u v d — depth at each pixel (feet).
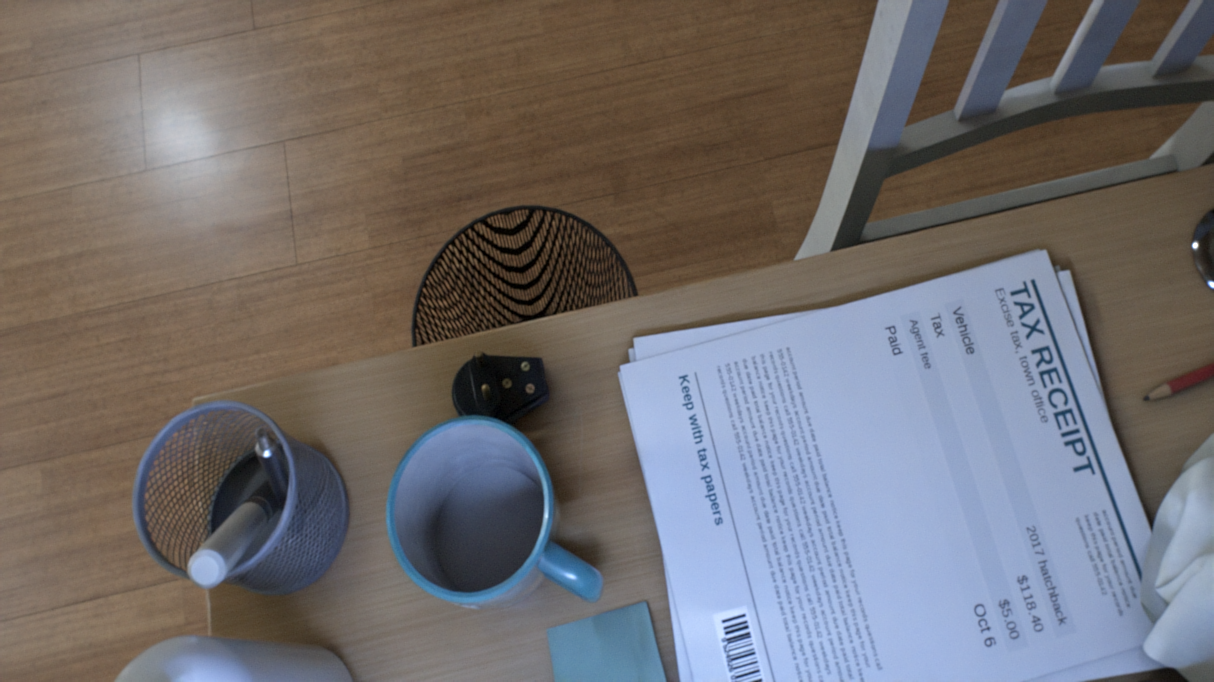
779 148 4.775
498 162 4.774
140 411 4.450
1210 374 1.874
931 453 1.830
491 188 4.736
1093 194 2.006
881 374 1.873
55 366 4.515
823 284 1.960
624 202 4.706
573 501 1.846
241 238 4.681
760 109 4.835
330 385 1.915
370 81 4.908
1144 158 4.734
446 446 1.645
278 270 4.633
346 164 4.782
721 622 1.750
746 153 4.770
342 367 1.925
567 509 1.842
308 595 1.804
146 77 4.932
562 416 1.892
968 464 1.823
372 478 1.863
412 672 1.764
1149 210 1.994
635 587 1.800
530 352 1.928
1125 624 1.740
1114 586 1.758
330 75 4.921
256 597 1.804
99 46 4.985
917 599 1.757
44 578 4.248
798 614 1.752
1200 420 1.873
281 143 4.819
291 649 1.545
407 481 1.585
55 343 4.546
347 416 1.897
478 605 1.561
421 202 4.721
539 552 1.507
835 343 1.892
